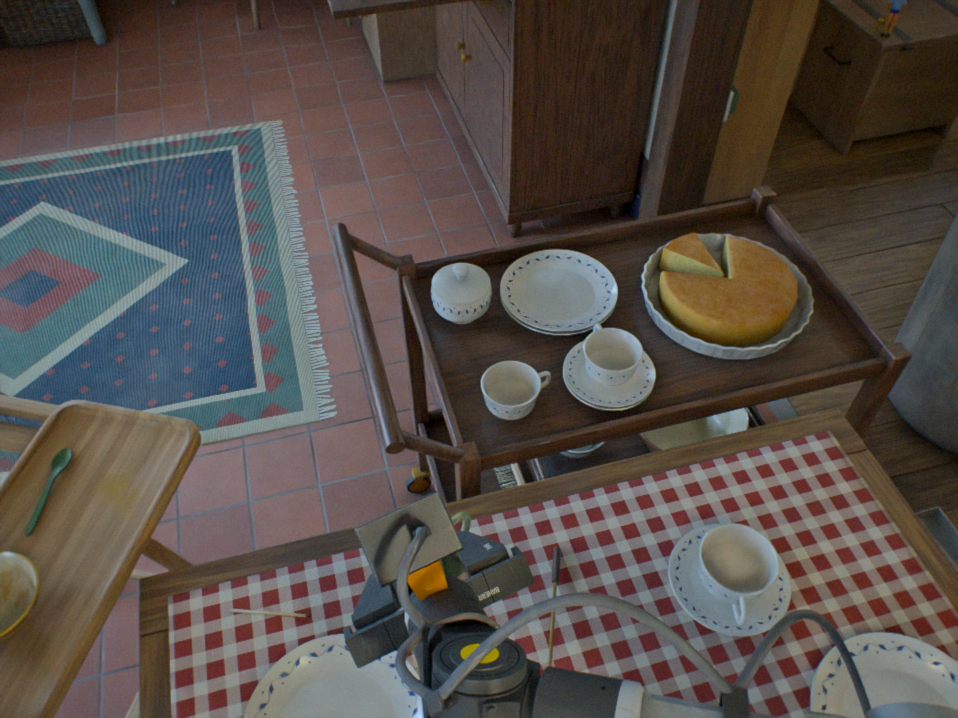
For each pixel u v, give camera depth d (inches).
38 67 127.16
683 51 78.99
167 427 42.84
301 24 135.46
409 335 58.59
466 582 24.24
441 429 67.38
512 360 50.38
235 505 74.60
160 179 107.24
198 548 71.76
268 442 79.23
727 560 37.57
